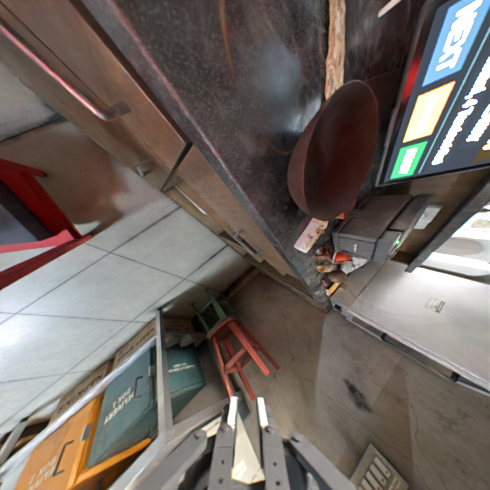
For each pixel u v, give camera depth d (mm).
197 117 101
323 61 139
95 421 748
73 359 933
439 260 509
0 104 453
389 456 538
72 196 624
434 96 170
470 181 332
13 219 429
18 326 708
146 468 468
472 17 129
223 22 88
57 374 916
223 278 1441
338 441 609
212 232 1124
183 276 1148
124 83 117
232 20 90
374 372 703
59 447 694
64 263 704
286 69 122
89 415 760
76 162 590
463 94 162
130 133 217
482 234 382
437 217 438
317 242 328
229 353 985
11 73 442
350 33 142
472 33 134
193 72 90
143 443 791
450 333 446
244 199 164
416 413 577
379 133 259
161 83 88
